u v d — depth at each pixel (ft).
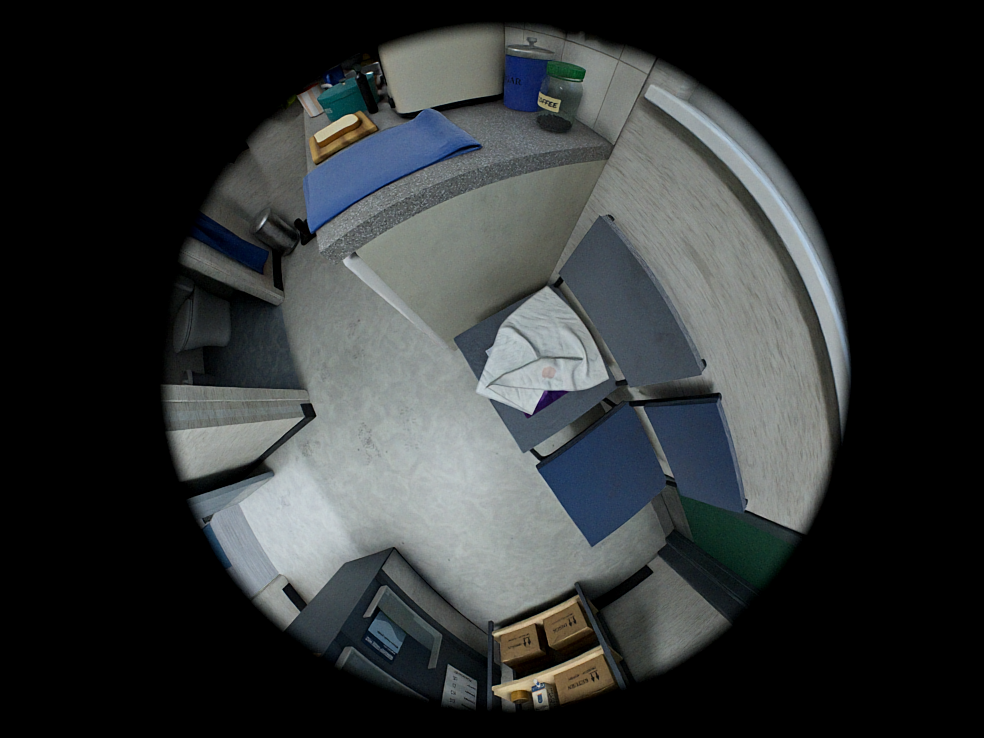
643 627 1.930
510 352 2.125
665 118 0.518
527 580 3.167
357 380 3.493
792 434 0.653
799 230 0.324
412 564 3.089
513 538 3.296
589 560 3.276
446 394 3.561
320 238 0.685
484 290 2.157
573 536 3.344
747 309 0.772
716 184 0.563
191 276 2.029
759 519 0.939
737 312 0.846
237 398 1.729
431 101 0.742
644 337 1.423
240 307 3.463
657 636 1.617
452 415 3.525
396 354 3.592
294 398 2.941
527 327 2.164
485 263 1.672
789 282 0.478
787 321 0.559
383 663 1.081
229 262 2.004
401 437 3.427
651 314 1.271
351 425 3.386
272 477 3.051
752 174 0.355
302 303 3.595
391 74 0.498
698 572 2.202
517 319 2.172
